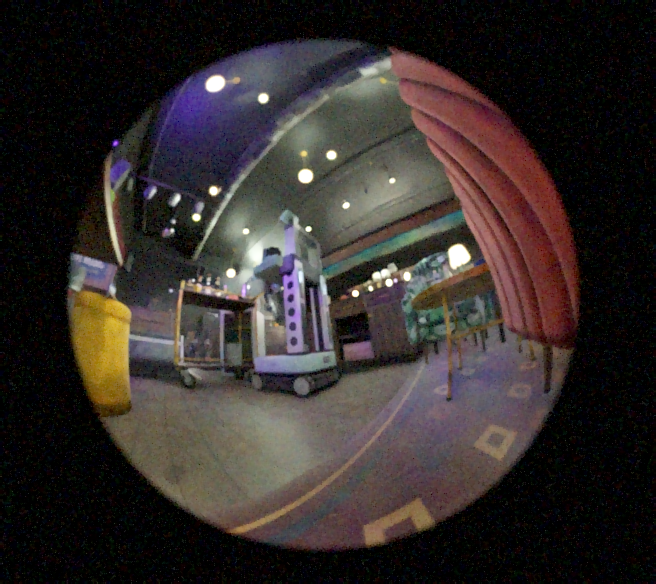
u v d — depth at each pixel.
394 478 0.163
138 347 0.911
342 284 9.107
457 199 3.424
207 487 0.116
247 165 2.175
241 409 0.643
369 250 5.248
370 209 4.104
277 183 3.054
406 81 0.106
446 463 0.148
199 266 4.353
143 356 0.929
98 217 0.180
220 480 0.151
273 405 0.738
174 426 0.313
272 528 0.061
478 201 0.176
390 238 4.729
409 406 0.496
